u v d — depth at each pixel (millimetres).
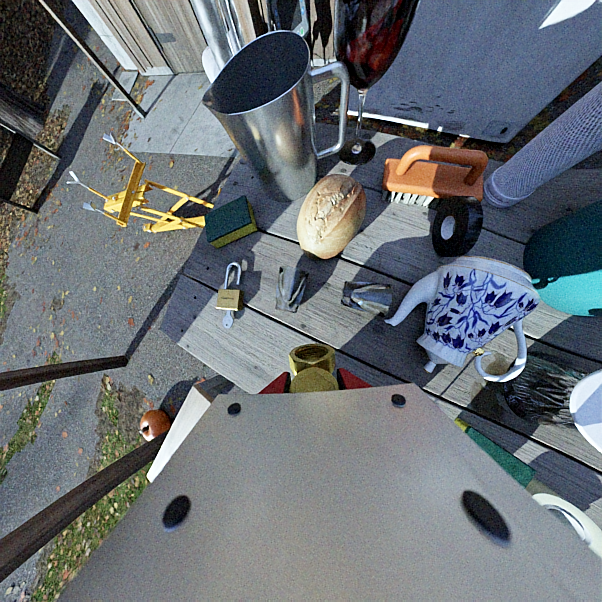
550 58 655
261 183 278
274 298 300
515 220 224
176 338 340
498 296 138
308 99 167
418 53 729
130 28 1619
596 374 139
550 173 171
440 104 849
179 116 1665
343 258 286
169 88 1796
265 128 172
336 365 267
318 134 316
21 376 829
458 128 909
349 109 1094
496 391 210
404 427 53
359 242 277
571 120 148
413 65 764
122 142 1904
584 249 158
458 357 179
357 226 232
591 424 137
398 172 229
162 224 1363
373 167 284
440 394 229
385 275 273
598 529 166
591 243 154
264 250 314
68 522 538
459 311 167
